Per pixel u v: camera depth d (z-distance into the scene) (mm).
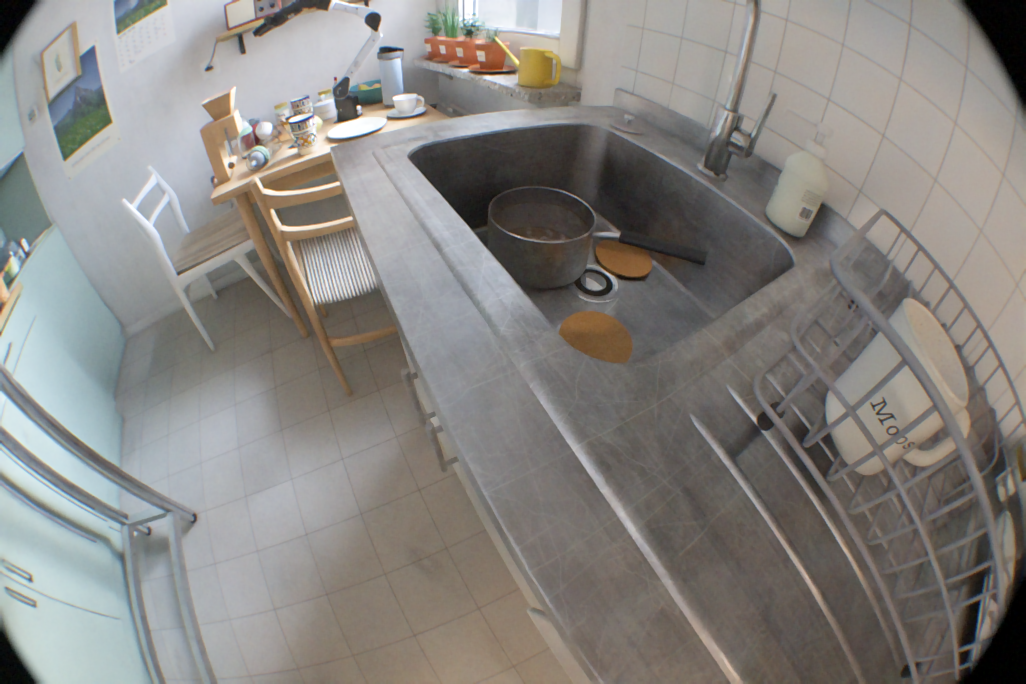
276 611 729
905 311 110
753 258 403
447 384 219
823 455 184
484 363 230
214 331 1402
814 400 214
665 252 431
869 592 108
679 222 499
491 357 233
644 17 477
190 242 1160
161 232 1181
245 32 813
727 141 392
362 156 449
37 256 540
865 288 265
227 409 1152
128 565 569
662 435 203
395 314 257
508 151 537
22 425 337
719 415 210
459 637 753
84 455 431
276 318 1457
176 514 757
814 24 219
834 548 140
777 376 230
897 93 164
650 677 112
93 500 534
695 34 414
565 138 565
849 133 276
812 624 111
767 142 416
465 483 783
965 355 180
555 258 476
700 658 114
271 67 1011
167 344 1340
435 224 322
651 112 594
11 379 207
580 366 227
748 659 105
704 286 497
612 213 625
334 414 1176
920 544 110
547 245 458
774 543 152
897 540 125
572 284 529
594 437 195
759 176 455
